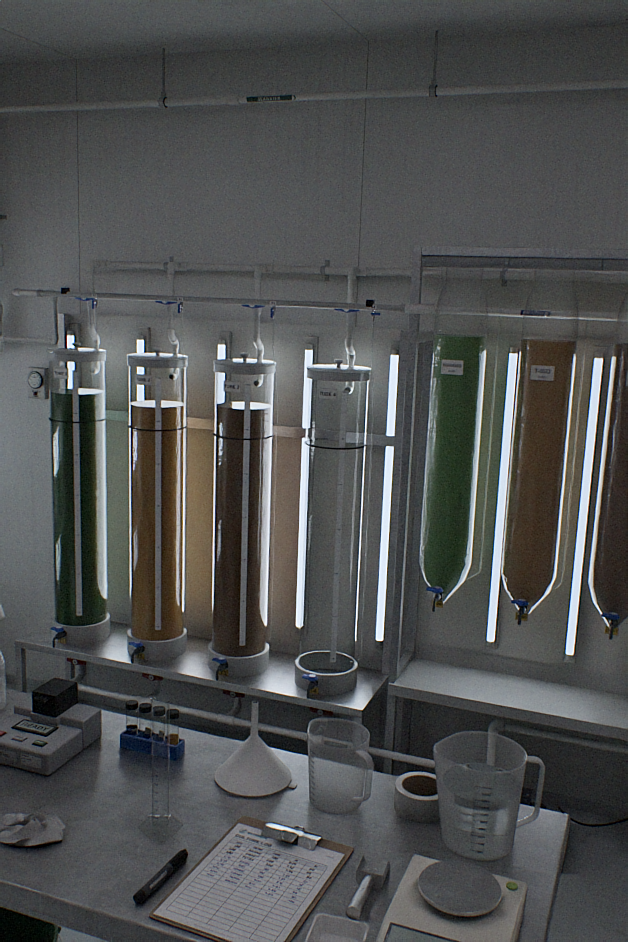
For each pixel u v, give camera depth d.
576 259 2.789
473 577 3.382
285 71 3.309
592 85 2.828
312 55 3.264
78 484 3.572
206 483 3.715
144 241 3.634
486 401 3.249
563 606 3.281
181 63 3.446
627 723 2.974
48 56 3.570
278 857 1.588
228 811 1.732
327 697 3.297
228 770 1.821
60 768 1.863
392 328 3.336
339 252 3.357
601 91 2.951
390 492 3.389
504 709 3.008
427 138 3.172
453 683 3.232
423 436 3.294
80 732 1.920
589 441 3.092
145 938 1.418
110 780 1.825
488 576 3.360
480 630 3.408
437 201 3.198
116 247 3.684
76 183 3.697
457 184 3.164
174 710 1.913
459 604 3.420
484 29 2.999
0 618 2.062
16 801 1.739
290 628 3.695
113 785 1.807
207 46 3.336
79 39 3.304
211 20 3.009
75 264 3.766
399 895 1.433
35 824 1.624
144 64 3.500
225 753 1.947
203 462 3.702
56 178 3.726
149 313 3.683
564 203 3.051
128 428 3.801
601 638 3.252
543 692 3.185
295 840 1.630
